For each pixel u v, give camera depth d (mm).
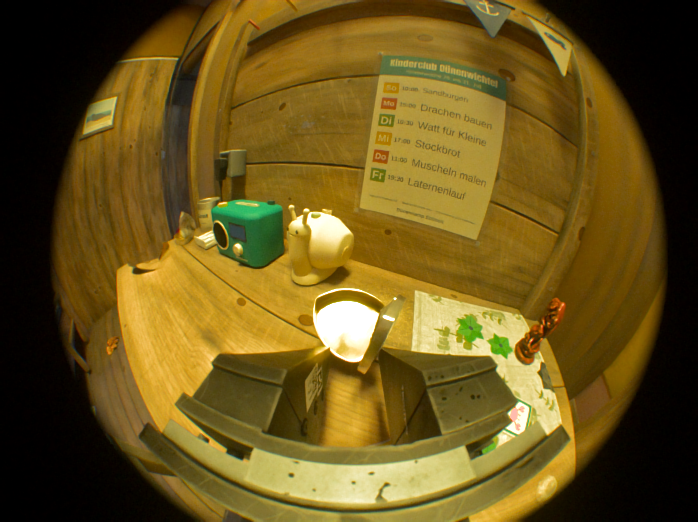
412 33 123
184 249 282
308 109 250
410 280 316
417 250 297
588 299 206
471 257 265
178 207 1600
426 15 87
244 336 162
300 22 138
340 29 145
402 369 57
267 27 136
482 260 259
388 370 82
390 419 63
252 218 235
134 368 53
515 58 75
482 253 254
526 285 237
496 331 209
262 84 243
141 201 652
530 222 198
